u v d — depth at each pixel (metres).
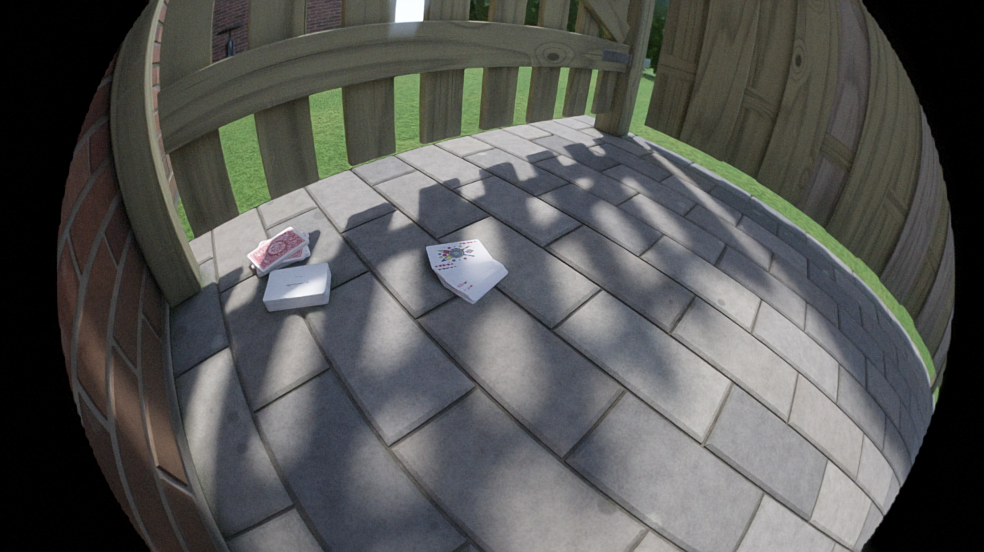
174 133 0.227
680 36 0.735
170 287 0.309
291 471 0.226
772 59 0.562
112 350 0.123
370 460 0.253
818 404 0.305
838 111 0.470
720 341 0.392
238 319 0.339
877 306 0.504
